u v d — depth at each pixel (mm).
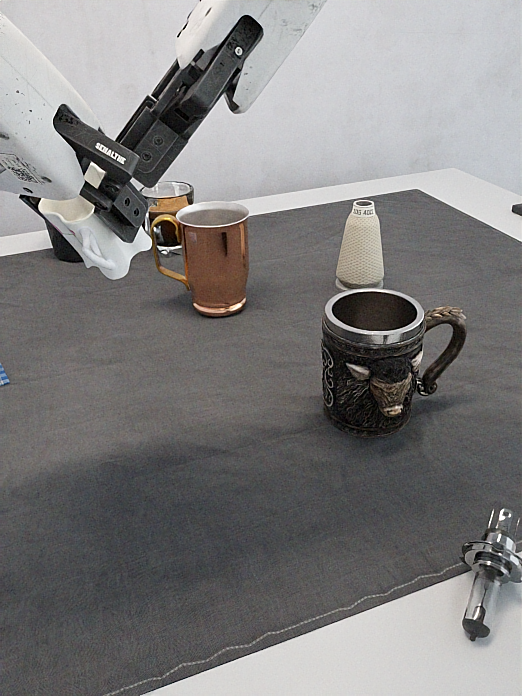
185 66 345
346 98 1253
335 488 512
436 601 421
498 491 504
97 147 331
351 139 1301
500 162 1470
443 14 1243
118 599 429
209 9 338
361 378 523
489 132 1418
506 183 1507
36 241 993
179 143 392
